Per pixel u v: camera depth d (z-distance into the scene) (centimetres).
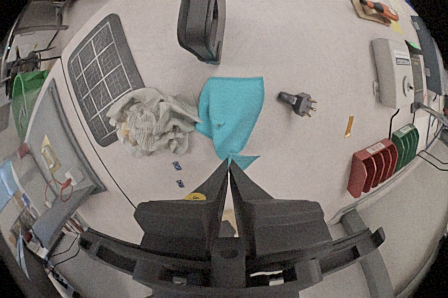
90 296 27.3
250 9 15.1
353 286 16.1
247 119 16.1
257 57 18.8
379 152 20.5
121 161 28.4
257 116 14.5
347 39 14.6
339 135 23.1
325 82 19.2
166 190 31.1
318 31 15.3
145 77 20.6
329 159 25.6
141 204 5.1
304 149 25.0
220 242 5.0
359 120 21.2
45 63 79.2
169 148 26.3
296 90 20.5
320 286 22.3
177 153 24.6
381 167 20.1
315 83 19.5
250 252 5.1
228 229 30.6
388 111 18.8
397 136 18.9
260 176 28.0
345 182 28.2
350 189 27.3
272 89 20.8
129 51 18.1
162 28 16.9
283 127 23.4
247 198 7.2
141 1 14.0
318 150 24.9
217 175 9.6
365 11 9.0
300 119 22.5
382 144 21.0
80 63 18.1
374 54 13.9
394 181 27.3
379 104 18.7
